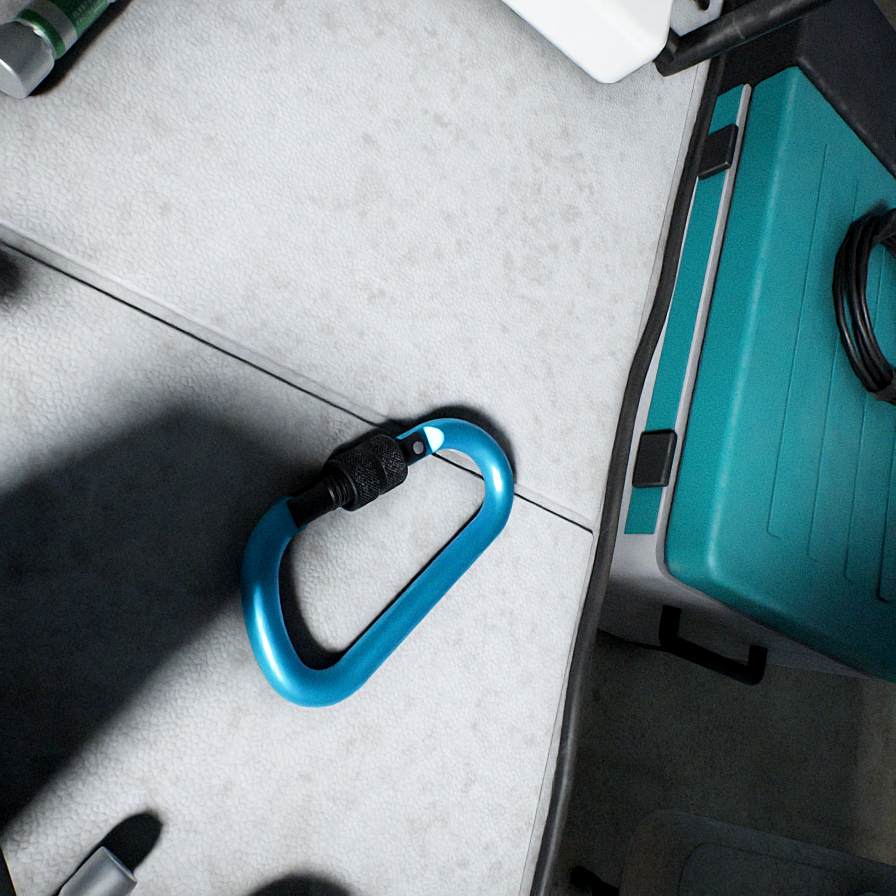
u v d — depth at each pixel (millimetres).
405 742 256
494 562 284
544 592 297
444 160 288
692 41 324
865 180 988
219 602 225
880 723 1839
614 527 313
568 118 328
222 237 235
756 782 1549
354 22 270
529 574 294
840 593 866
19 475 198
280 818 230
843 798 1721
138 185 222
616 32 304
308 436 245
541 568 297
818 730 1689
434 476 272
